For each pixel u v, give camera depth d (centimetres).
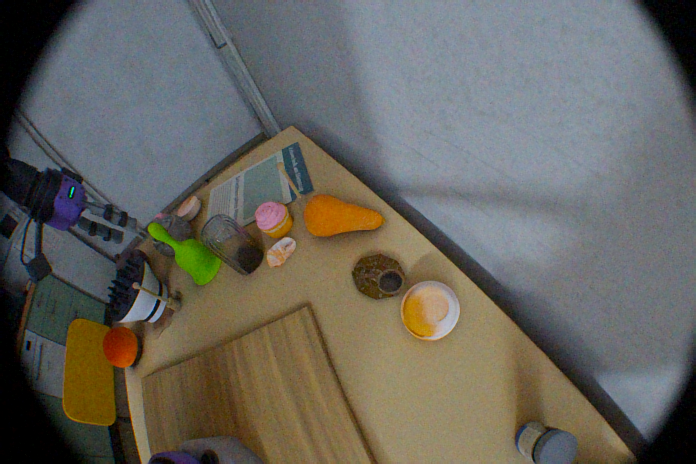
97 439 58.9
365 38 20.8
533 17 7.7
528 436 13.8
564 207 14.2
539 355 20.2
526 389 18.7
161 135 163.3
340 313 30.2
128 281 34.1
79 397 28.6
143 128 148.3
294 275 35.4
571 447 9.6
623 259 10.6
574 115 9.6
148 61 117.9
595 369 17.1
